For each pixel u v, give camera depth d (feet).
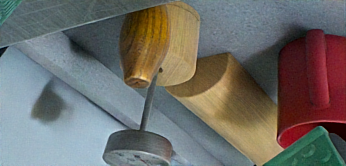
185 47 1.248
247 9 1.282
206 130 2.066
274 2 1.231
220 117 1.595
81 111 1.732
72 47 1.575
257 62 1.516
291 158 0.285
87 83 1.612
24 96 1.519
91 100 1.700
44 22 0.608
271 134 1.735
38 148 1.538
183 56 1.233
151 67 0.779
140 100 1.857
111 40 1.547
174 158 2.096
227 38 1.427
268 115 1.677
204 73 1.506
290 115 1.258
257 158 1.873
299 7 1.228
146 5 0.543
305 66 1.284
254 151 1.808
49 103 1.606
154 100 1.888
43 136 1.563
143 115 1.228
